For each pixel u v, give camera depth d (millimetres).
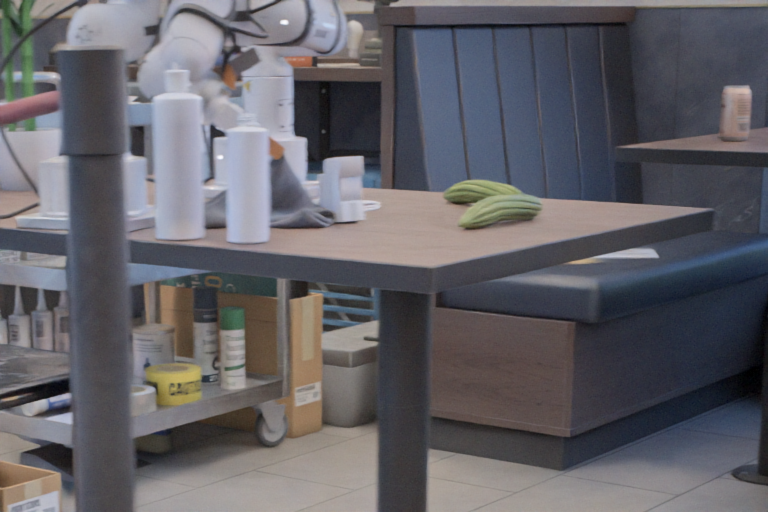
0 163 2938
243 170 2155
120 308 1817
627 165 4896
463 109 4247
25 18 2891
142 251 2244
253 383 4329
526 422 4092
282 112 2751
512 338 4069
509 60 4405
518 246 2127
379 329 2456
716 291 4534
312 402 4471
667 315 4328
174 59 2300
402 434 2468
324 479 4033
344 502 3837
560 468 4082
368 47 5003
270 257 2110
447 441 4273
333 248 2131
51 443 4211
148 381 4110
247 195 2163
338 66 5067
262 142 2154
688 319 4427
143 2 2419
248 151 2149
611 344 4115
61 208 2367
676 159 3723
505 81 4391
